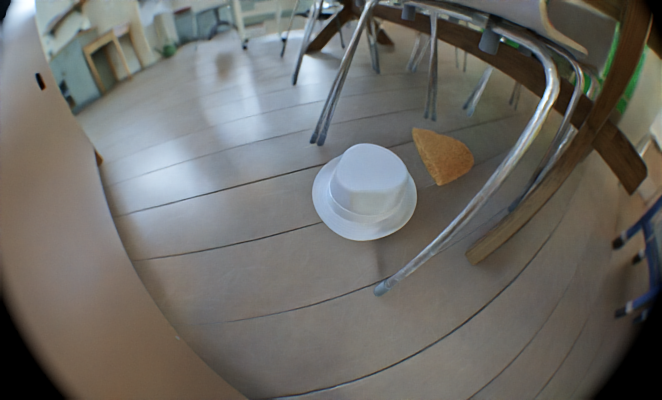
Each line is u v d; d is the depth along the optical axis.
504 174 0.164
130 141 0.695
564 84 0.273
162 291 0.310
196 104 0.863
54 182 0.134
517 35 0.131
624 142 0.126
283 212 0.470
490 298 0.293
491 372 0.176
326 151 0.609
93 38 1.029
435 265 0.367
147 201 0.477
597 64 0.266
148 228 0.415
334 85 0.502
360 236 0.420
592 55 0.276
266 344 0.269
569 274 0.257
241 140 0.655
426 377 0.209
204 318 0.289
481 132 0.676
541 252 0.332
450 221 0.436
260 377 0.221
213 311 0.302
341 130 0.677
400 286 0.345
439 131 0.674
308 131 0.677
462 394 0.162
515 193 0.473
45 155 0.127
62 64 0.776
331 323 0.303
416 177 0.534
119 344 0.076
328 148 0.618
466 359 0.216
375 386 0.211
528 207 0.300
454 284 0.332
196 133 0.697
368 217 0.422
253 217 0.459
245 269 0.372
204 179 0.540
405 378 0.215
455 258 0.372
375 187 0.397
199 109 0.825
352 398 0.197
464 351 0.229
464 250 0.381
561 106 0.301
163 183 0.527
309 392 0.211
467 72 1.139
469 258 0.360
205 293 0.326
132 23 1.322
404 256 0.389
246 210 0.472
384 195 0.394
